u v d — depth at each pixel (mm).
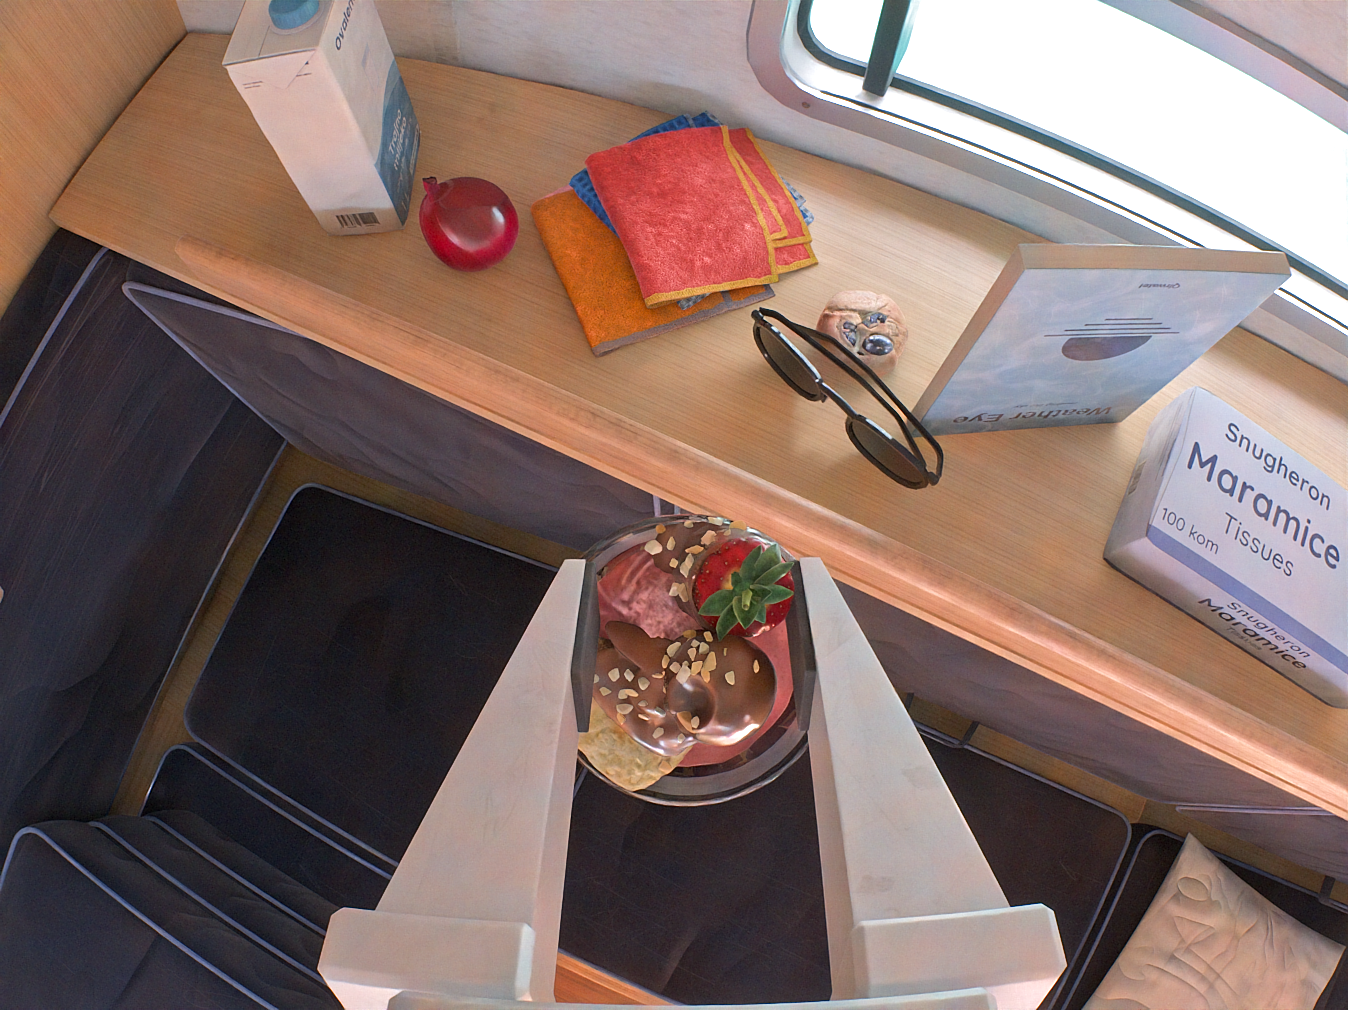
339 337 552
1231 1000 800
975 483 538
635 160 559
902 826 126
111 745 908
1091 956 924
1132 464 539
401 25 605
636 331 556
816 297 569
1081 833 958
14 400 599
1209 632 511
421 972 104
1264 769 479
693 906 948
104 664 845
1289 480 471
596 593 187
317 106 450
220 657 1030
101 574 792
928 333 562
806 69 551
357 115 471
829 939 132
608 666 192
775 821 971
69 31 535
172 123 626
